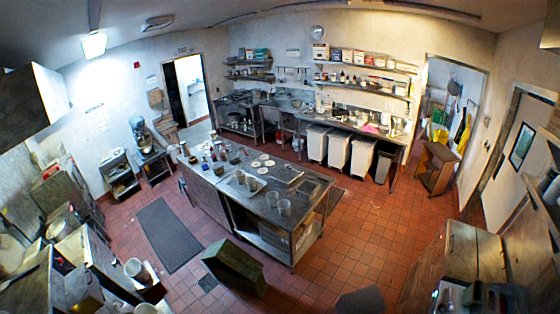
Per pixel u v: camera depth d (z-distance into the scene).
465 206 1.805
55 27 0.528
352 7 2.322
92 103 2.194
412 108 2.575
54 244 0.883
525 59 0.632
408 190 2.731
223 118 4.952
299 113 3.245
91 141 2.346
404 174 3.085
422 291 0.922
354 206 2.614
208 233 2.340
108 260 1.159
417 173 2.844
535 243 0.380
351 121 2.876
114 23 1.177
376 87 2.615
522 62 0.685
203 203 2.366
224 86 4.652
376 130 2.577
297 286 1.699
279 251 1.847
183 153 2.221
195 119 5.716
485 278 0.585
